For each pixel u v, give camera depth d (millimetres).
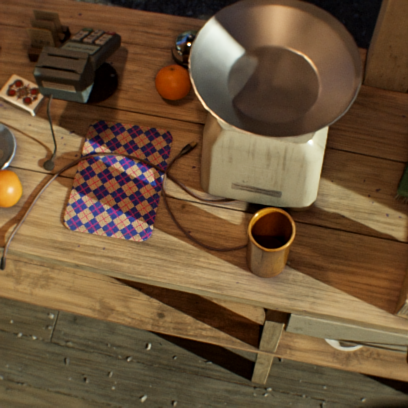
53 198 1382
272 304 1305
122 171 1400
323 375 2140
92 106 1461
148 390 2124
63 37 1491
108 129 1436
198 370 2147
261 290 1310
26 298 1783
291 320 1367
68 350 2170
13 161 1413
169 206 1375
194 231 1355
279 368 2149
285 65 1191
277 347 1735
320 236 1351
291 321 1373
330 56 1169
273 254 1200
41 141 1431
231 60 1187
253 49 1201
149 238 1350
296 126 1121
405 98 1468
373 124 1444
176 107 1459
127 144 1423
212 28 1163
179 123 1445
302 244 1345
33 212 1371
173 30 1535
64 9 1560
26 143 1429
